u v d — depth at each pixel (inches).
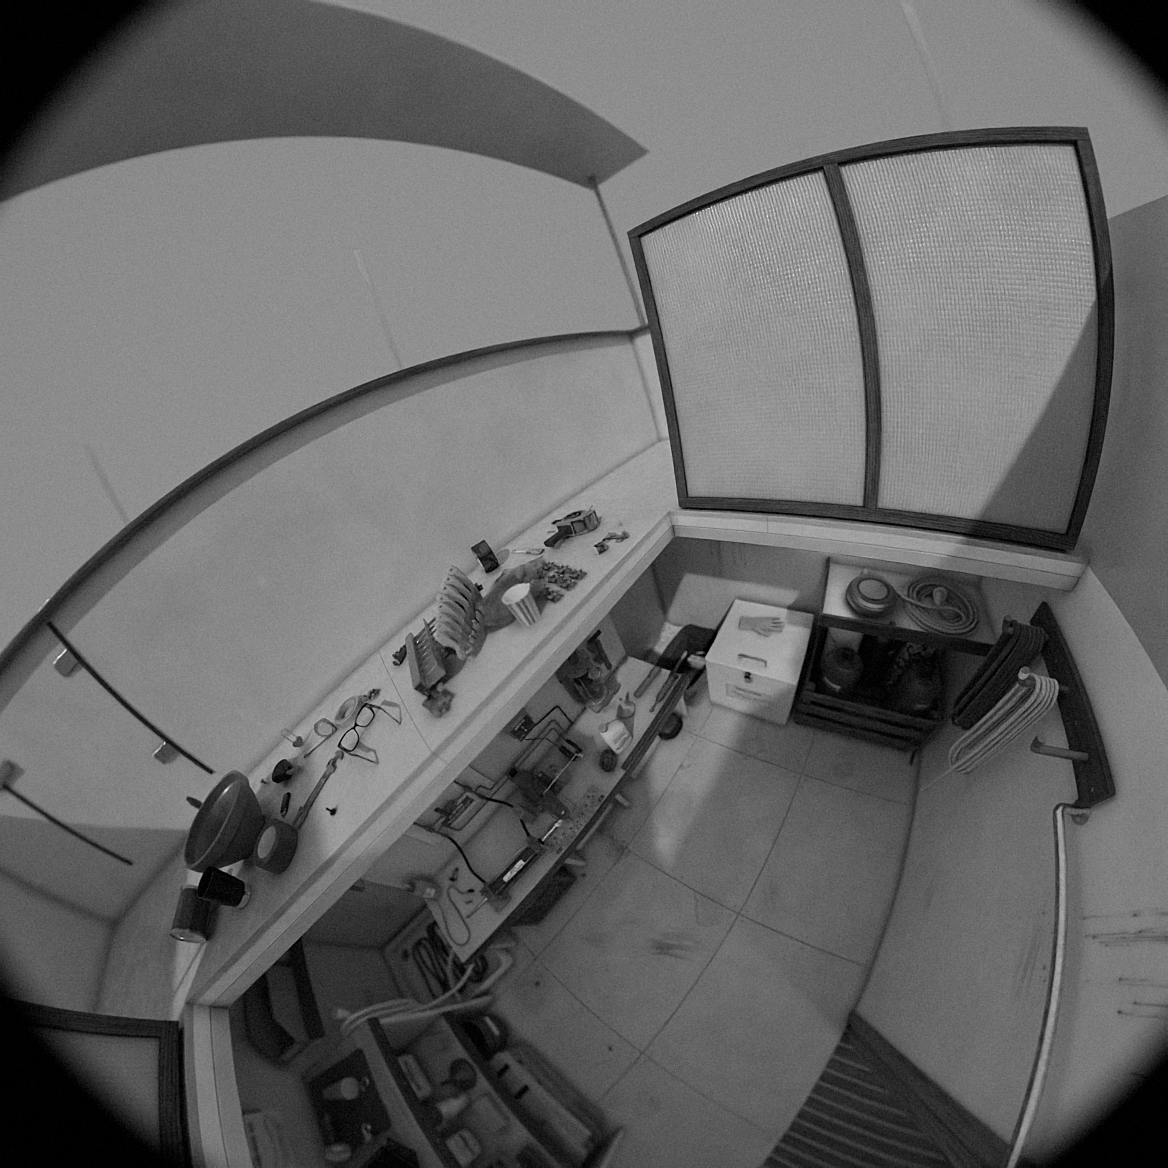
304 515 26.05
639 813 51.52
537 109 16.94
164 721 11.70
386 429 32.13
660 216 21.26
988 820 13.33
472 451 42.79
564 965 27.94
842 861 30.40
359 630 33.17
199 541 16.18
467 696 23.94
